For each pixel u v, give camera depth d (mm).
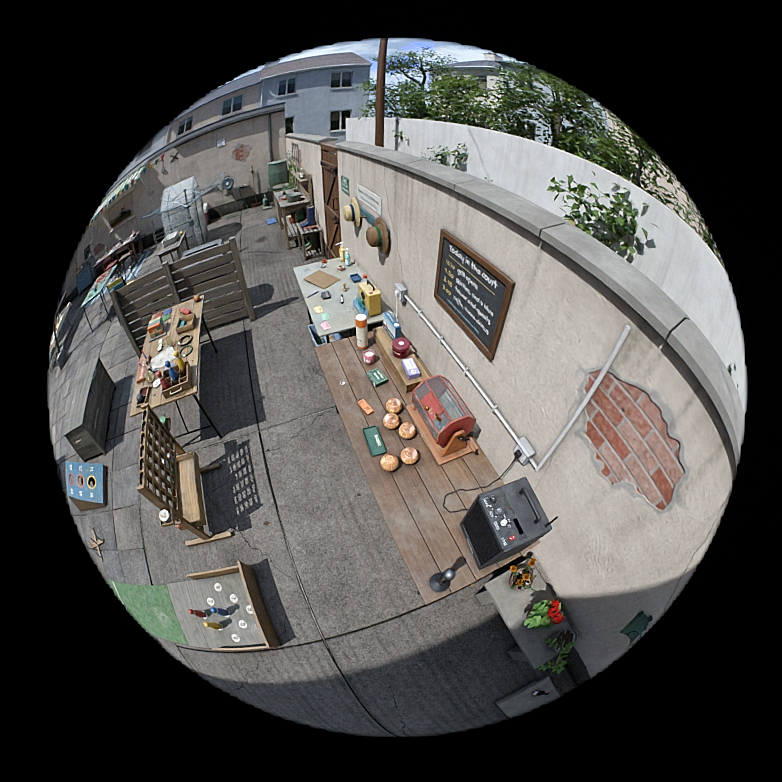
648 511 869
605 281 848
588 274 934
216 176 6211
